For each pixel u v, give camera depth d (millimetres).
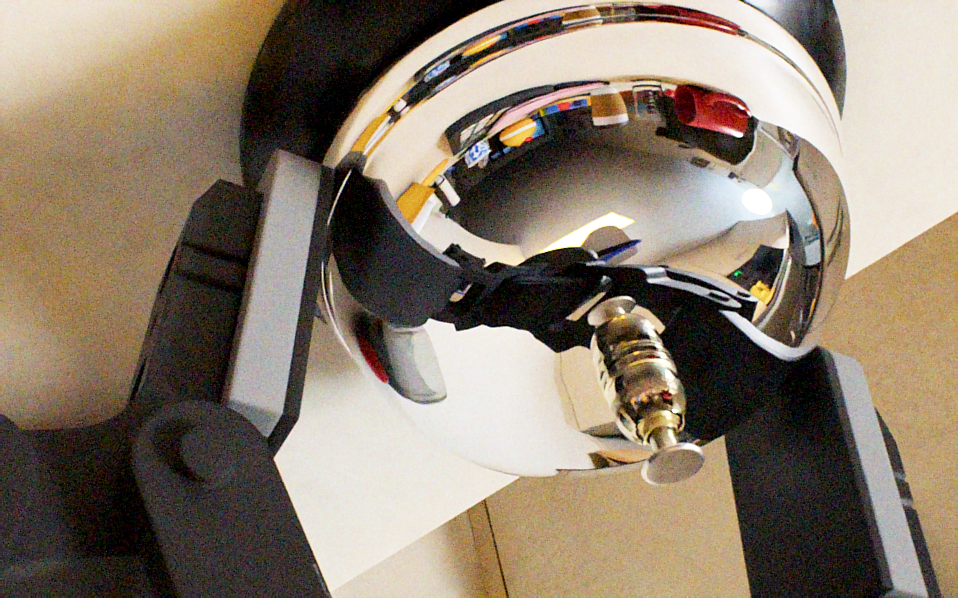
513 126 114
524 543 1135
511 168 113
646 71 115
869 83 163
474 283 117
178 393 102
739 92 118
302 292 111
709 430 139
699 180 114
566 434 132
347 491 205
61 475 92
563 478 143
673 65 116
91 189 149
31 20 131
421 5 129
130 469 90
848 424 139
